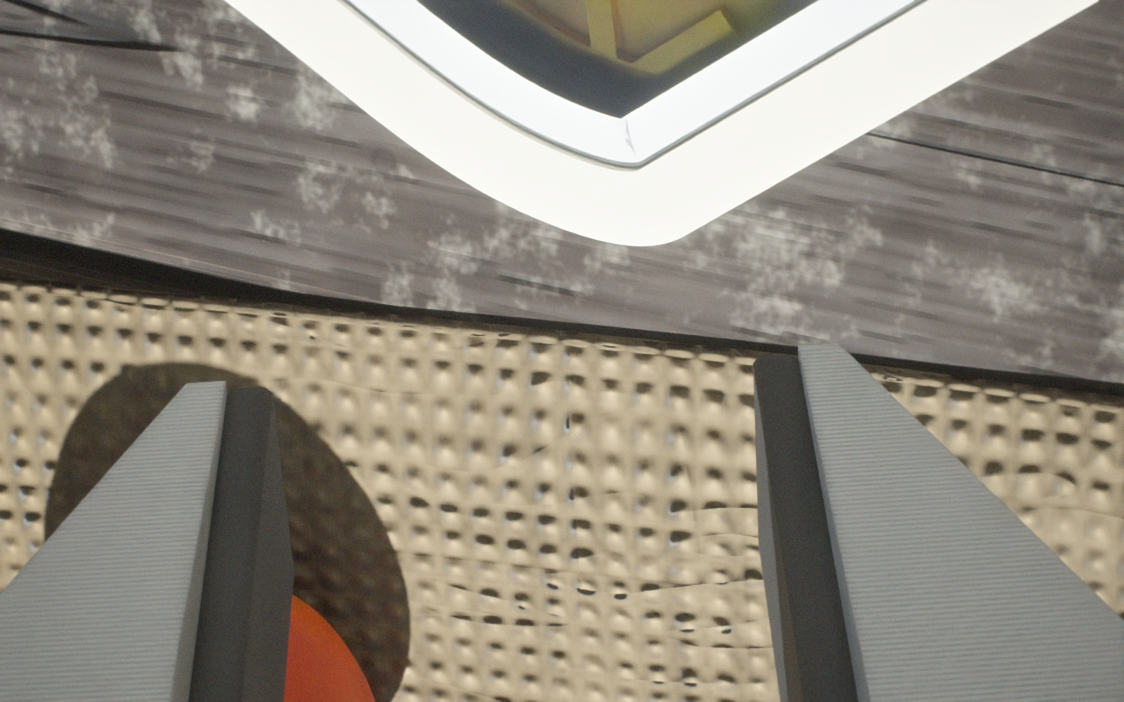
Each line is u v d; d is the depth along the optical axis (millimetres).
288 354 431
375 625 446
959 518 122
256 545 127
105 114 427
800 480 129
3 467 455
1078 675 111
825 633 119
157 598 120
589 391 417
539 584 433
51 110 429
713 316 409
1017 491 401
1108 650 112
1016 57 379
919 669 112
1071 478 397
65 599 120
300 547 444
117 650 117
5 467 455
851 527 122
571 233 411
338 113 414
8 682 115
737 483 415
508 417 423
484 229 415
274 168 421
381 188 417
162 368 439
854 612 116
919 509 123
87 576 122
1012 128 384
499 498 429
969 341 398
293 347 430
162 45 419
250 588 125
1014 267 392
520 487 427
